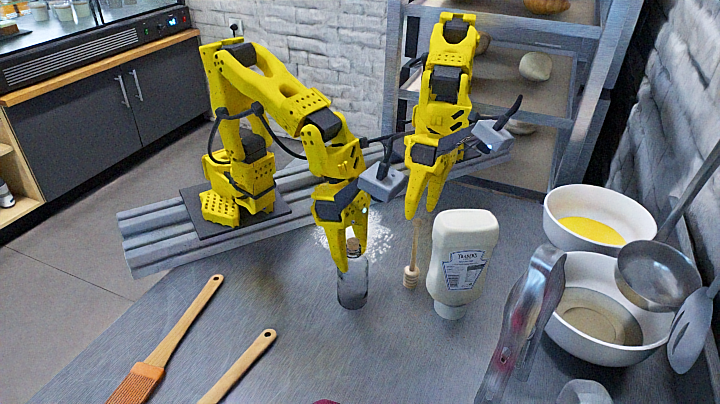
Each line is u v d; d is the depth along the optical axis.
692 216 0.652
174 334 0.527
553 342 0.539
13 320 1.660
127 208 2.245
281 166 2.601
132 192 2.360
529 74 0.927
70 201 2.278
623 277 0.510
